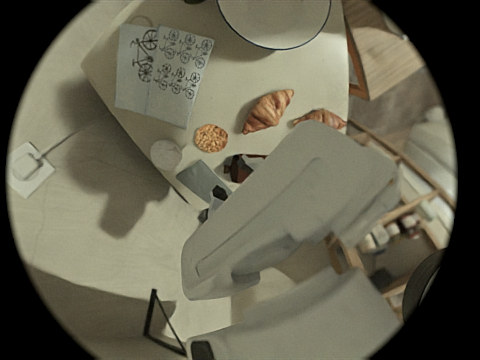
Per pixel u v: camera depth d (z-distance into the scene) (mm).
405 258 385
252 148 325
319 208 62
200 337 55
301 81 209
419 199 335
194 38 153
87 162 234
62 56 145
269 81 216
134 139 302
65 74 165
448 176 509
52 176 152
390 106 794
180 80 204
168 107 239
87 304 136
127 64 172
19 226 79
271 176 98
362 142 830
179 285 395
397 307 211
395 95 707
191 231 578
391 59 178
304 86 215
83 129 228
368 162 51
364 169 51
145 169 424
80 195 206
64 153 181
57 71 144
